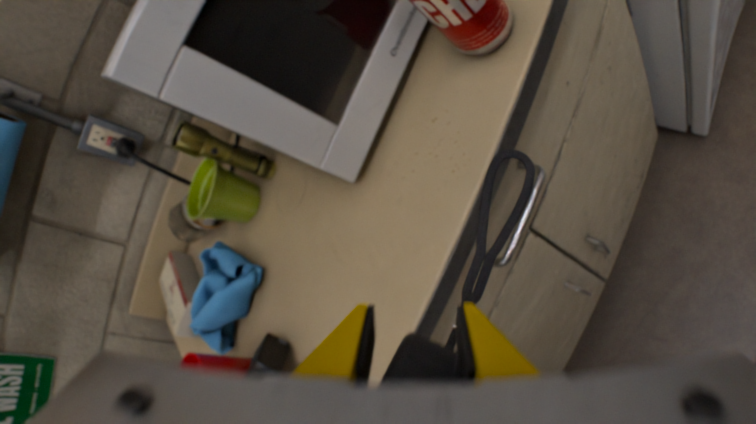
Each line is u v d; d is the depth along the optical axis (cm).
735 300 72.4
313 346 40.5
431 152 36.4
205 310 46.9
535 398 5.2
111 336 67.0
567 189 52.9
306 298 43.2
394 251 36.4
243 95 29.9
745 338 68.8
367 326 10.7
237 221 55.9
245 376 6.0
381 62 37.6
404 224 36.4
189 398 5.4
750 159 76.2
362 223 40.2
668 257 87.7
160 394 5.5
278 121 32.7
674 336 81.1
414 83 40.5
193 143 45.6
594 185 61.0
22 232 51.0
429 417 5.1
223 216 52.9
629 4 51.8
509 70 32.6
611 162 64.5
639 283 91.8
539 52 31.9
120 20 51.9
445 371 10.6
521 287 52.6
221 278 49.3
